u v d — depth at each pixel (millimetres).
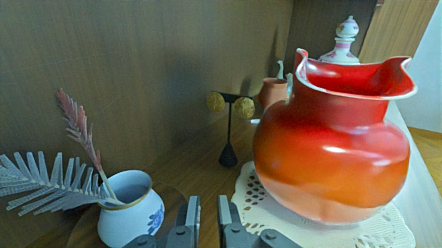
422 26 646
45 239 227
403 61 184
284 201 227
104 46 233
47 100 200
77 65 214
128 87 273
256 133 262
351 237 238
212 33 401
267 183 240
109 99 255
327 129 198
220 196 144
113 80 253
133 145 307
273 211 268
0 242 199
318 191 192
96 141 255
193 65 377
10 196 196
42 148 207
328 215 204
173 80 343
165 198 270
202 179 321
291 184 206
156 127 338
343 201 188
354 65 272
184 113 393
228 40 459
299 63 217
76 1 199
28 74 183
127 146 298
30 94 188
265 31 631
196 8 344
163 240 105
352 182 181
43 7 180
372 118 193
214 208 271
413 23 654
